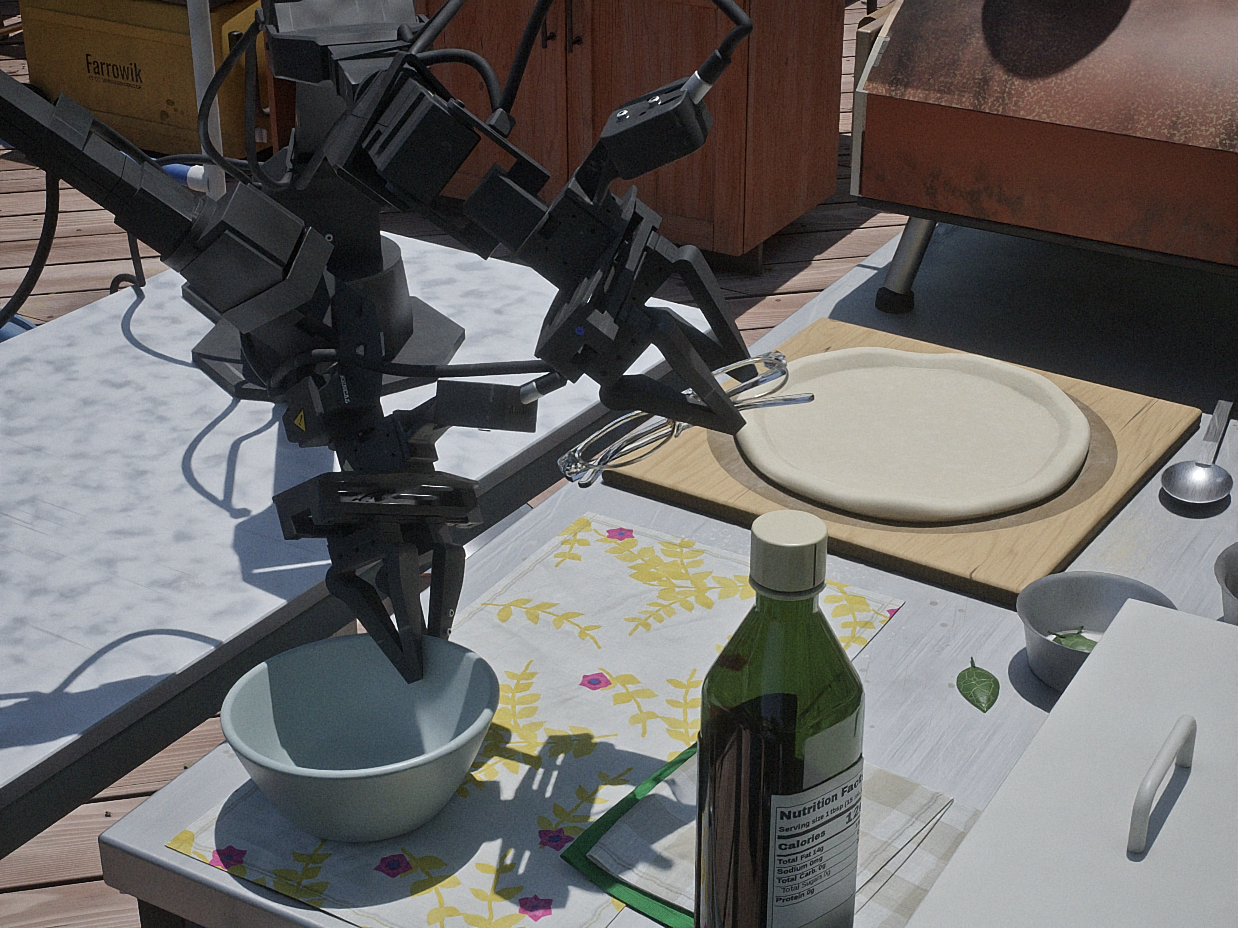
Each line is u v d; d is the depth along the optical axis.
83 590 1.332
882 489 1.433
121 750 1.223
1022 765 1.038
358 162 1.104
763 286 4.153
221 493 1.452
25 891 2.457
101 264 4.269
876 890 1.060
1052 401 1.548
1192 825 0.993
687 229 4.136
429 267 1.836
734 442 1.511
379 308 1.611
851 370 1.611
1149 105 1.592
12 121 1.111
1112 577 1.285
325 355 1.171
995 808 1.006
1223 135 1.560
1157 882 0.955
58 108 1.138
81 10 4.745
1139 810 0.965
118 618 1.301
